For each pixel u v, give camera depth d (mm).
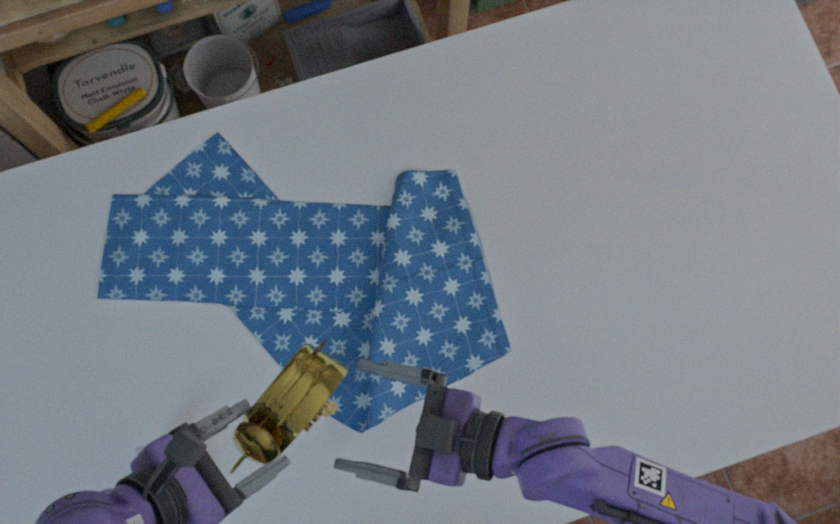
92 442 1279
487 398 1300
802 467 2007
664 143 1398
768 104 1415
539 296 1337
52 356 1309
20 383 1299
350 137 1395
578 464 829
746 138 1401
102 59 1859
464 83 1419
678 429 1291
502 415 906
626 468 859
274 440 895
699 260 1353
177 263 1338
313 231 1354
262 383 1302
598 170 1386
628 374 1310
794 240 1362
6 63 1705
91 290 1333
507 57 1431
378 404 1262
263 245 1347
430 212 1359
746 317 1332
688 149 1396
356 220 1360
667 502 849
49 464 1272
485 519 1259
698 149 1396
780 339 1325
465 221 1348
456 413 880
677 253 1355
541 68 1427
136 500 762
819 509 1988
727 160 1392
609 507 849
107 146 1388
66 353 1310
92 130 1804
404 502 1263
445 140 1396
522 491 849
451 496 1266
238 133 1395
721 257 1354
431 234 1344
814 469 2007
